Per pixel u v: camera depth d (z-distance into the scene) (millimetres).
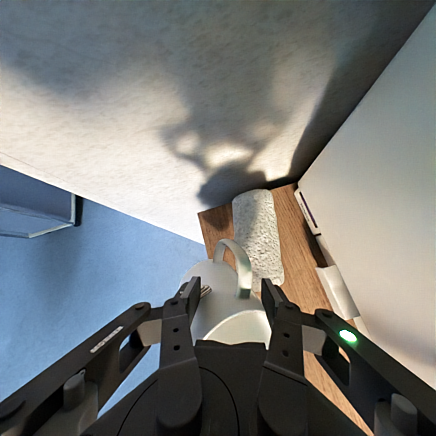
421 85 87
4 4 75
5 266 1341
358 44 137
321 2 105
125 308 1146
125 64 107
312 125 219
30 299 1239
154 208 322
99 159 173
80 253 1302
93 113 129
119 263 1244
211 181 285
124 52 101
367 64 157
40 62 95
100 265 1255
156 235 1276
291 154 276
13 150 138
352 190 152
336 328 74
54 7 79
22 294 1257
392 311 149
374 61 156
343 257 195
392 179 115
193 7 92
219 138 193
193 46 108
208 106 151
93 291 1204
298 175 373
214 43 110
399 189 112
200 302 133
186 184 271
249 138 208
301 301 266
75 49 94
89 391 54
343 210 171
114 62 104
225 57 119
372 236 146
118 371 69
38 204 1081
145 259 1230
